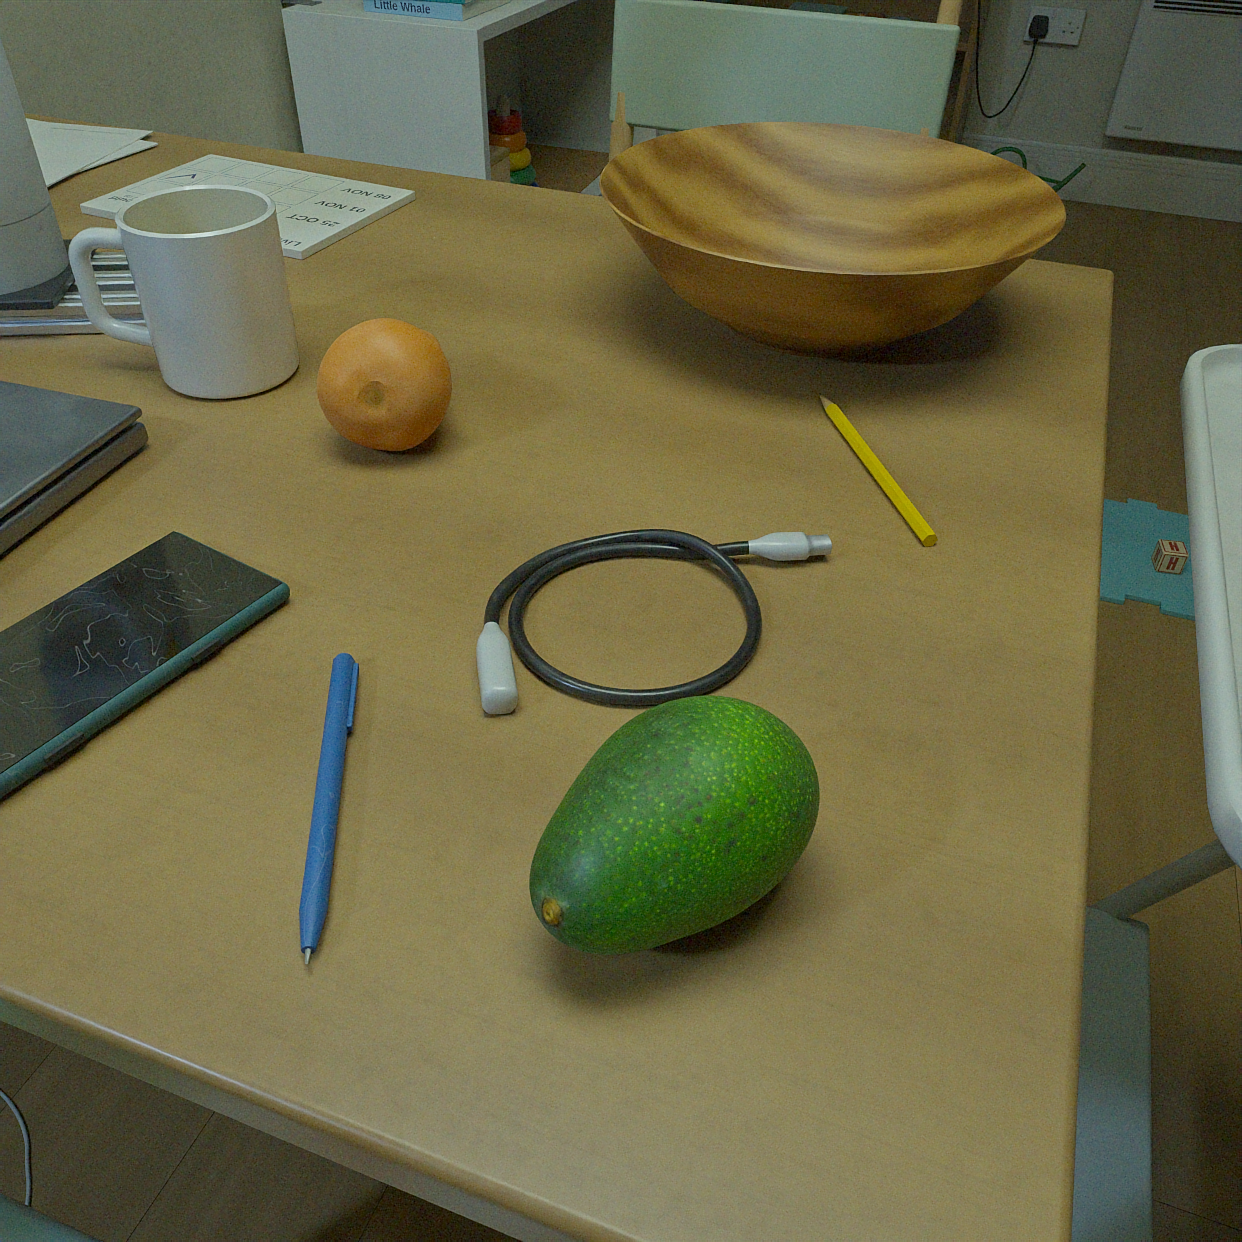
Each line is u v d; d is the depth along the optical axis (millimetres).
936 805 387
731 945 340
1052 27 2942
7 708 400
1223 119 2881
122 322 618
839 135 763
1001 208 693
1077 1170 767
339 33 1454
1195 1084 1078
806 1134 294
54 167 907
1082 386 644
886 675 440
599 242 811
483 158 1487
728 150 757
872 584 488
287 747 402
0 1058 1074
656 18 1164
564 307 717
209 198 609
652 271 769
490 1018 319
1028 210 670
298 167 935
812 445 583
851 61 1120
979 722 420
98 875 356
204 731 408
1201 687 422
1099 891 1258
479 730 411
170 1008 319
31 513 498
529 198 885
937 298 585
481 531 514
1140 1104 805
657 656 446
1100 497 549
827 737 412
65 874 356
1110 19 2909
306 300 718
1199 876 839
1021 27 2991
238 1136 1019
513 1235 291
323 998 323
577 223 842
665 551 496
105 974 328
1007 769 401
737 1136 293
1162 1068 1091
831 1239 274
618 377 640
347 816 377
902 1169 288
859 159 761
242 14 1433
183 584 460
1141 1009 866
